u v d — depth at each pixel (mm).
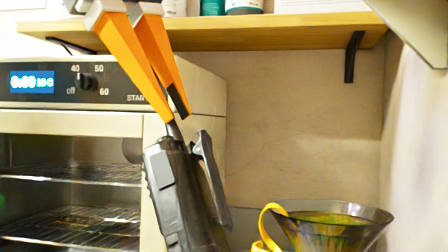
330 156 811
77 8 333
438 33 412
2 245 676
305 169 822
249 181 848
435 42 413
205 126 650
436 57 413
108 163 803
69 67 554
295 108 824
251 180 847
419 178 505
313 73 815
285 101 828
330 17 614
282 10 672
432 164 453
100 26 339
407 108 581
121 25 335
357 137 799
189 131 574
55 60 560
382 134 775
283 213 388
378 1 424
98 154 839
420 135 507
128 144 815
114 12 336
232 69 851
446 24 411
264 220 812
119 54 337
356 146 800
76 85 537
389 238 676
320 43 748
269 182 839
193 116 589
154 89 328
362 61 794
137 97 530
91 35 739
